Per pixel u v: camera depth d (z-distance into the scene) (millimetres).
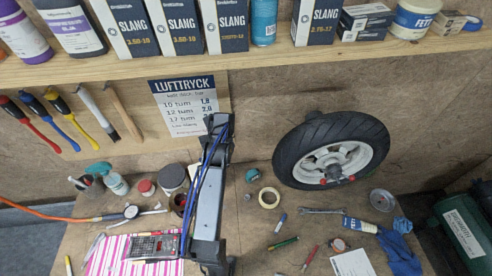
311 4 498
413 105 1025
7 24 467
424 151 1377
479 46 591
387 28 568
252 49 570
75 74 518
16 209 1211
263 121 987
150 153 1066
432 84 935
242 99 875
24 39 497
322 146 716
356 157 856
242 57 550
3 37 484
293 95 890
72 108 790
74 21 488
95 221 1019
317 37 560
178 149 1041
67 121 833
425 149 1359
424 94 976
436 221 1580
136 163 1115
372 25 559
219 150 572
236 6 477
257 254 944
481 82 962
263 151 1164
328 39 567
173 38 520
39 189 1194
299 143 701
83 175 1061
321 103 943
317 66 797
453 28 586
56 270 915
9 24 469
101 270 910
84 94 699
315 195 1096
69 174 1121
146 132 929
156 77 735
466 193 1458
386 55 578
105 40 603
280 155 754
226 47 546
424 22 552
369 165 847
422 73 881
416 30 567
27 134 882
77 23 493
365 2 645
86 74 519
